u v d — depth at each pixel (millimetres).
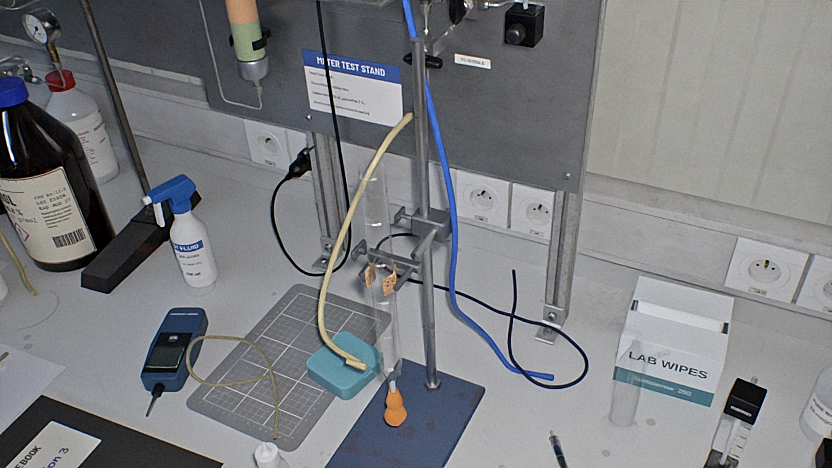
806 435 888
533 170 911
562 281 1002
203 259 1122
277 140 1220
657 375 937
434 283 1141
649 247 1005
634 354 932
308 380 990
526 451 892
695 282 1004
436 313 1088
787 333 1021
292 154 1223
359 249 750
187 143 1342
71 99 1429
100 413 964
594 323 1058
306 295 1125
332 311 1095
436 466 863
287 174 1159
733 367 983
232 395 974
